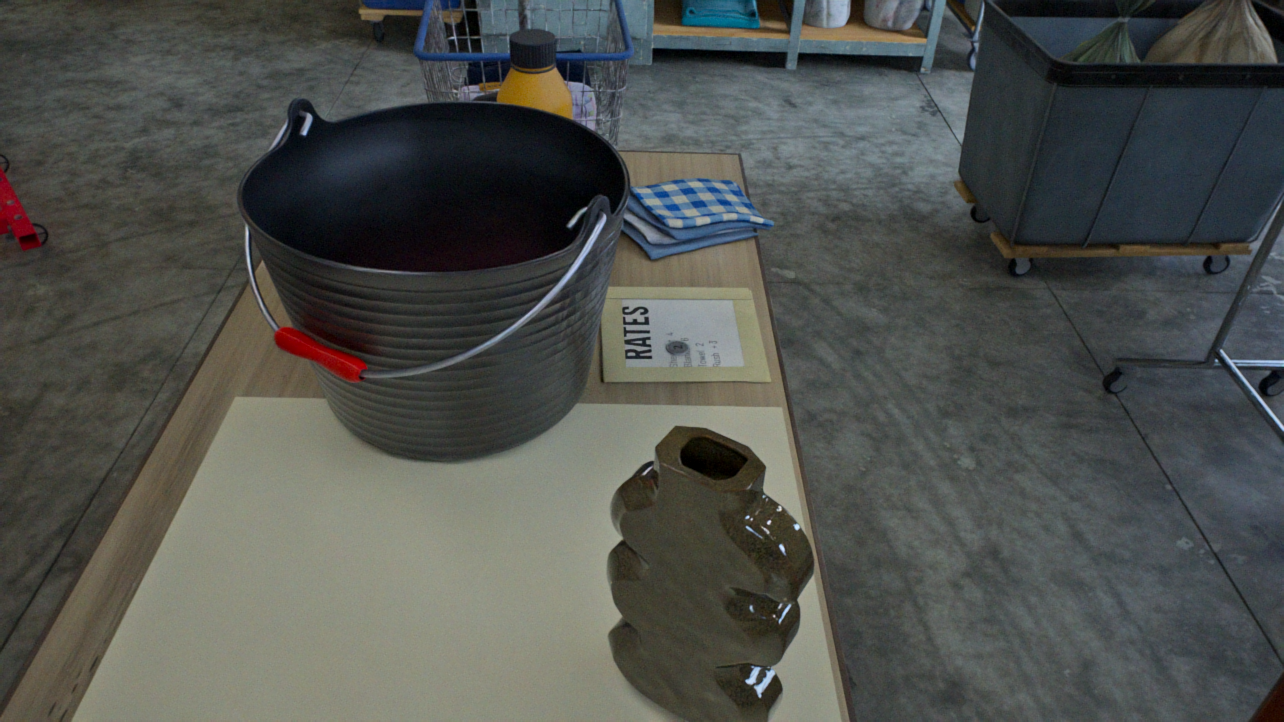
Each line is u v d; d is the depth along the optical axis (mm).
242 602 748
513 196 1002
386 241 1004
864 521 2092
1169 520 2128
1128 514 2138
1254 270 2251
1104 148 2573
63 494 2070
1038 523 2106
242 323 1038
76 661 703
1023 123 2625
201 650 712
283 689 689
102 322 2562
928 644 1845
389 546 798
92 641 717
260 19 4450
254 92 3790
